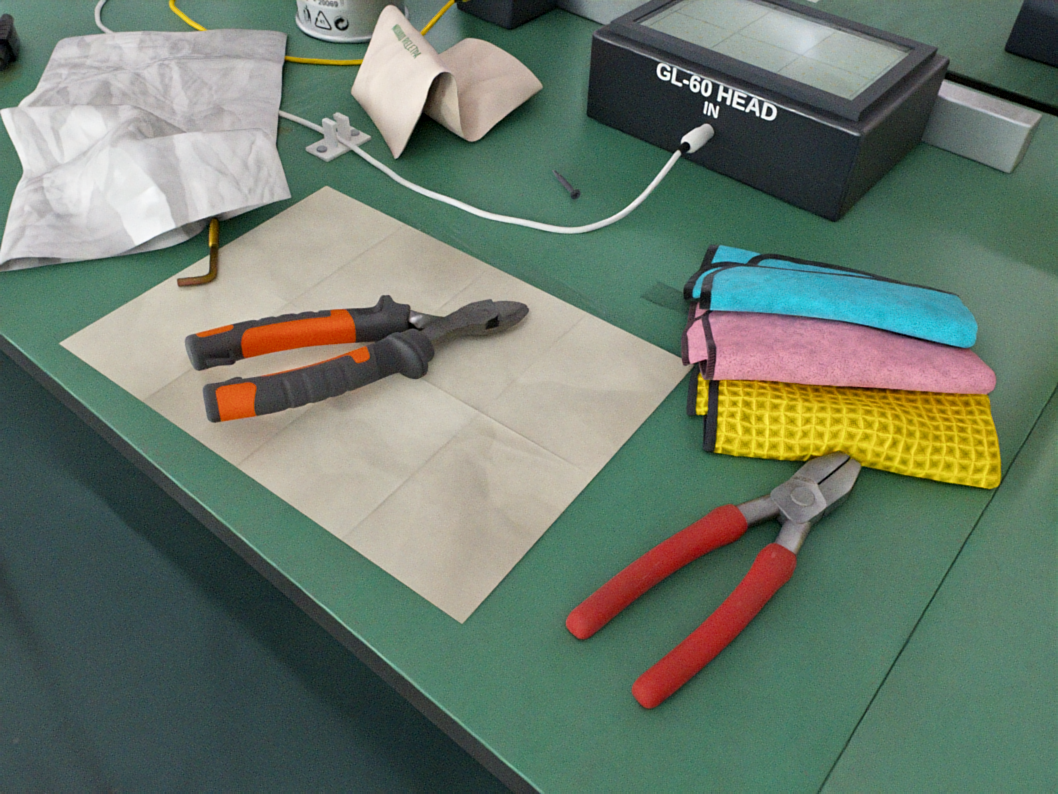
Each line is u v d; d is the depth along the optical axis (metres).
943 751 0.364
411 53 0.647
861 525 0.442
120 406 0.481
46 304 0.536
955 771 0.358
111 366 0.500
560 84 0.754
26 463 1.443
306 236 0.591
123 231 0.570
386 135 0.662
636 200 0.615
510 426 0.479
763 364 0.471
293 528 0.429
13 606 1.264
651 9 0.679
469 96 0.700
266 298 0.546
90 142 0.627
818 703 0.377
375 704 1.182
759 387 0.476
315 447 0.464
